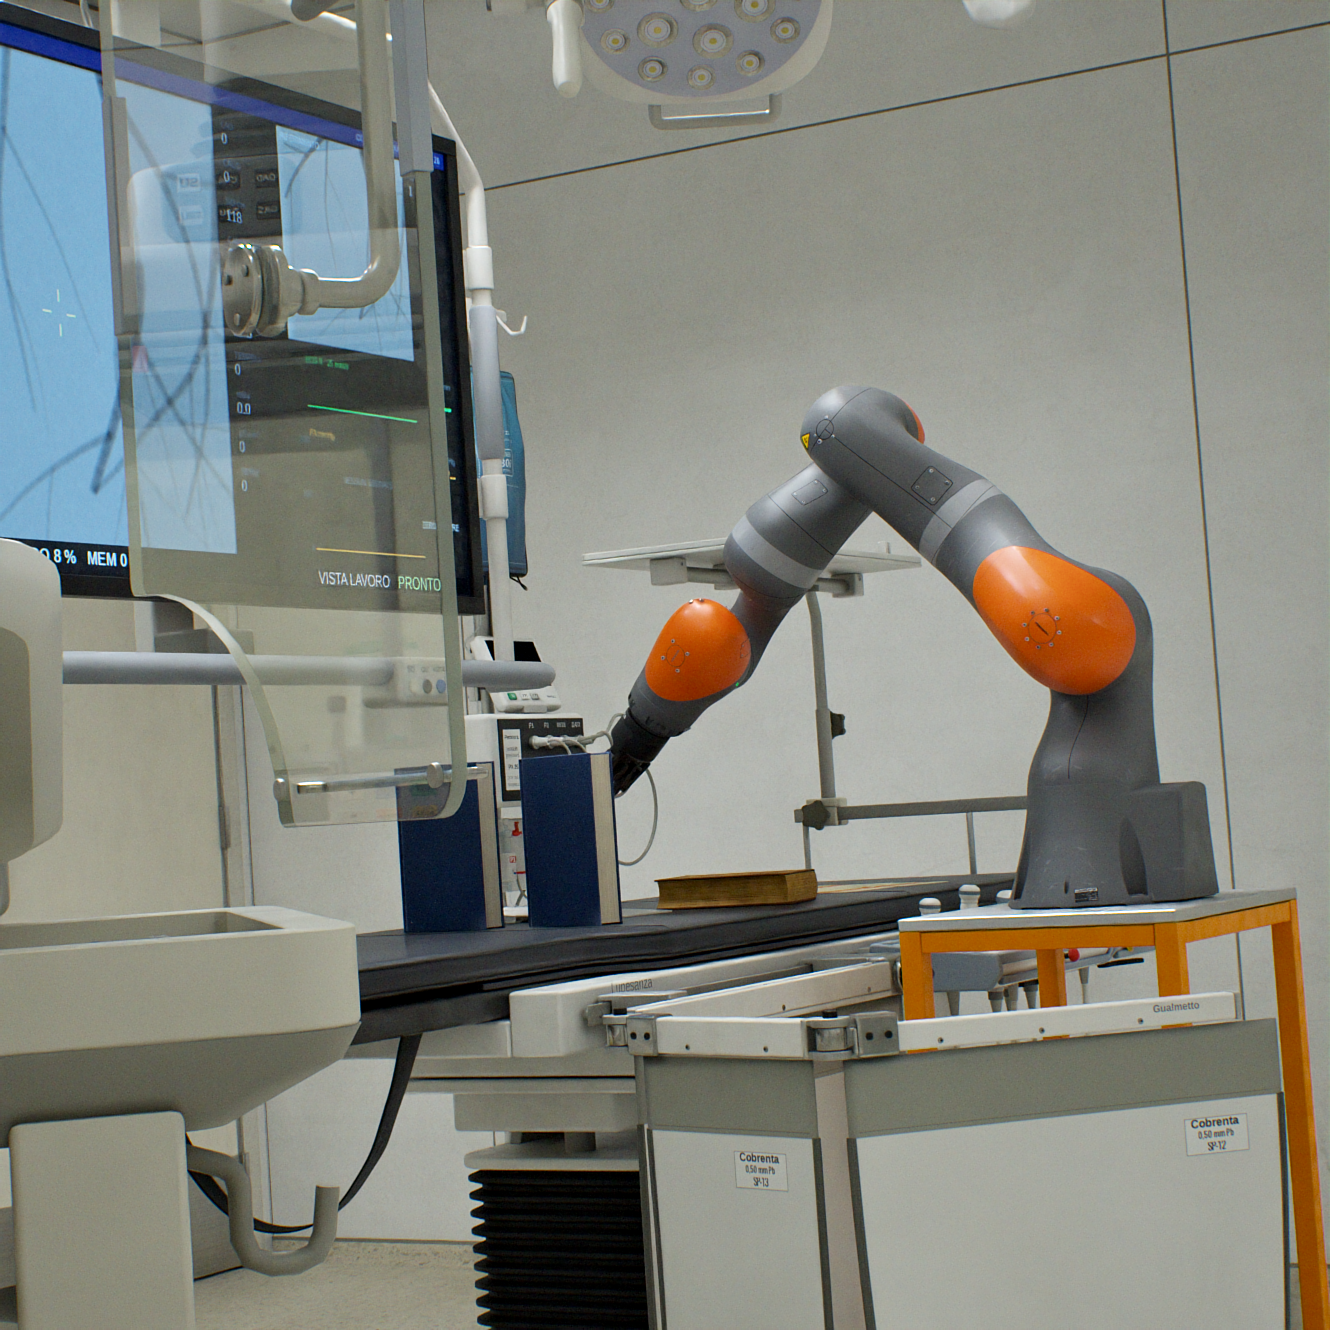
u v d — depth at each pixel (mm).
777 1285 3029
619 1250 3845
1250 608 5502
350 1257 6552
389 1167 6509
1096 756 3567
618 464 6233
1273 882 5469
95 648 6314
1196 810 3570
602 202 6267
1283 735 5464
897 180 5903
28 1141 983
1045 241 5733
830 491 3847
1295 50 5478
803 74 3183
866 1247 2961
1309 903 5432
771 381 6044
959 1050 3014
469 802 3856
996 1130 3021
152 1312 988
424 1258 6449
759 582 3840
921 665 5854
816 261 5995
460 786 1774
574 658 6281
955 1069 3011
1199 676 5552
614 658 6229
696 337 6139
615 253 6247
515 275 6380
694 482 6135
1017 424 5756
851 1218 3654
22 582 1113
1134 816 3550
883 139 5921
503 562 4523
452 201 4435
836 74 5980
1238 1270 3093
